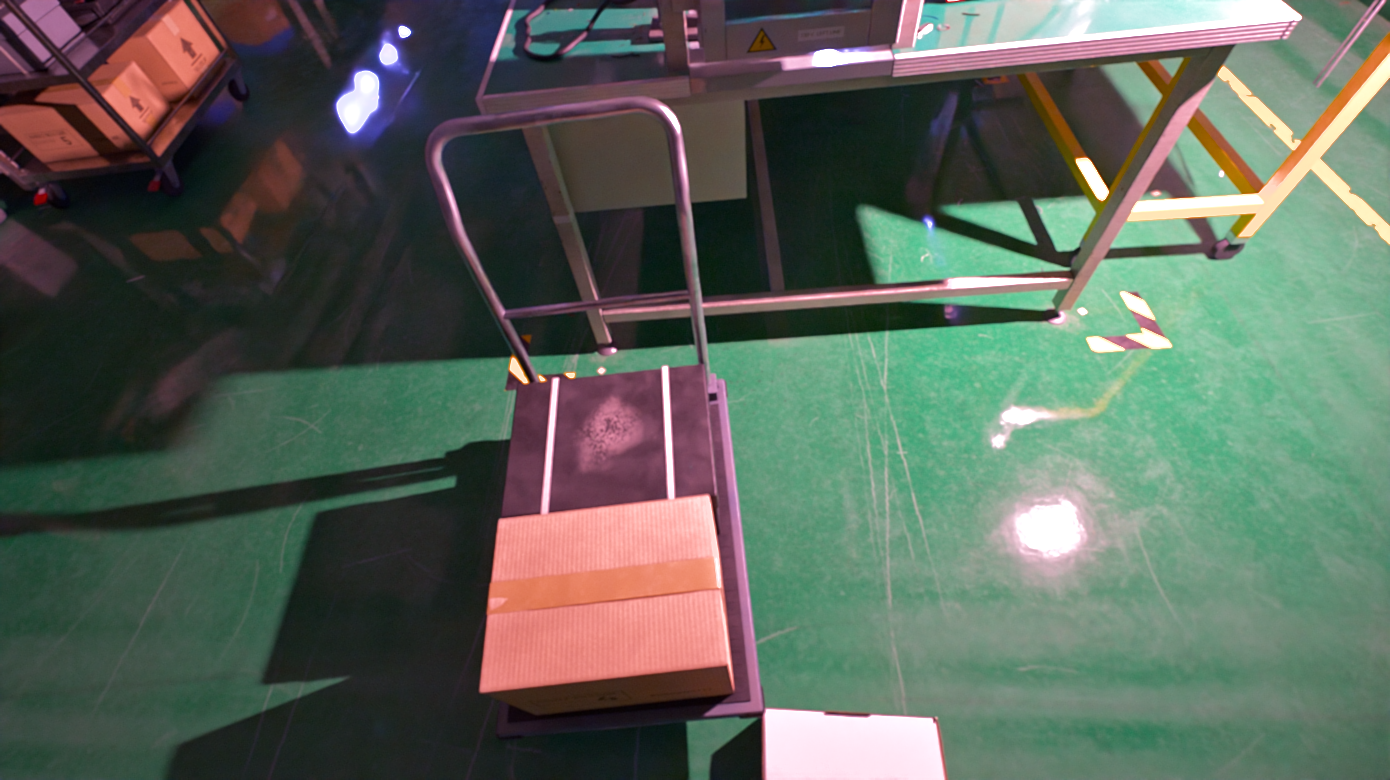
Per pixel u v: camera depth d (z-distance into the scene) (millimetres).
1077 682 1167
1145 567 1277
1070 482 1400
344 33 3181
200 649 1362
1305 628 1184
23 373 1927
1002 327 1675
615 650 870
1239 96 2172
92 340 1987
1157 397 1506
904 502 1409
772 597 1312
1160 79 1933
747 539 1392
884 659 1221
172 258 2201
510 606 919
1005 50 1035
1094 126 2150
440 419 1671
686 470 1105
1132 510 1349
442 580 1403
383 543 1471
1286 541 1281
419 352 1822
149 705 1302
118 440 1733
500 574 951
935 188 2037
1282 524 1302
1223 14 1026
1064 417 1498
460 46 2970
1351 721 1092
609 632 885
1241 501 1338
